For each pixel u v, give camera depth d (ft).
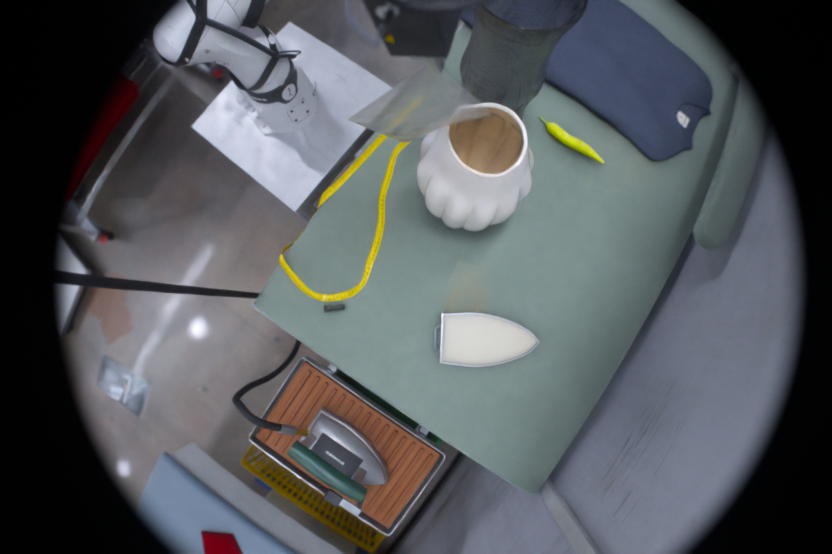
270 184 2.493
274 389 4.927
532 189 2.518
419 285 2.449
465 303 2.441
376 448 2.380
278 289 2.437
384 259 2.463
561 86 2.520
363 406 2.405
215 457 4.822
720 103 2.614
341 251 2.465
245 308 5.024
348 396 2.410
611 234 2.495
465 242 2.479
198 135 5.258
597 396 2.393
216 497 2.331
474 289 2.450
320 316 2.424
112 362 4.898
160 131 5.265
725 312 1.930
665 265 2.479
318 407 2.401
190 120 5.282
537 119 2.567
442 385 2.391
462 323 2.420
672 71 2.510
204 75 5.359
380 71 5.372
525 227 2.493
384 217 2.488
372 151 2.531
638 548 1.467
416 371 2.397
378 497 2.349
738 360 1.635
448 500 4.089
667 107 2.561
